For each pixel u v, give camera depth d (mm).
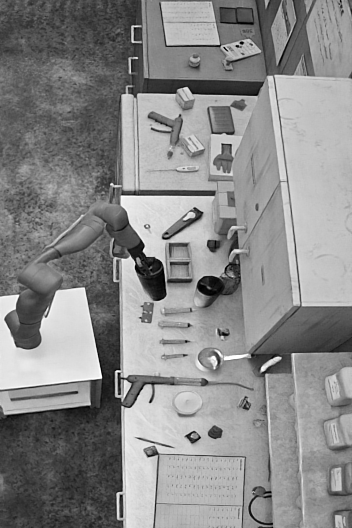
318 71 2519
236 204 2663
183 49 3349
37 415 3665
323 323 2102
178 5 3423
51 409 3542
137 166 3206
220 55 3347
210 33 3373
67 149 4155
